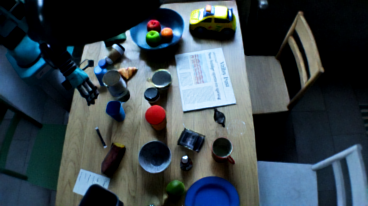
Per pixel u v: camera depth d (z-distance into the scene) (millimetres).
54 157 1434
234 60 1220
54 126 1525
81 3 398
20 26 741
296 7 1609
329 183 1564
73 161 1102
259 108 1403
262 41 1967
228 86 1154
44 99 2145
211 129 1086
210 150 1047
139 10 431
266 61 1528
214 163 1021
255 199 936
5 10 695
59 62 800
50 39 445
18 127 2087
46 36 443
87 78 854
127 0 416
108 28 425
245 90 1143
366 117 1708
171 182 963
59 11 407
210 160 1029
